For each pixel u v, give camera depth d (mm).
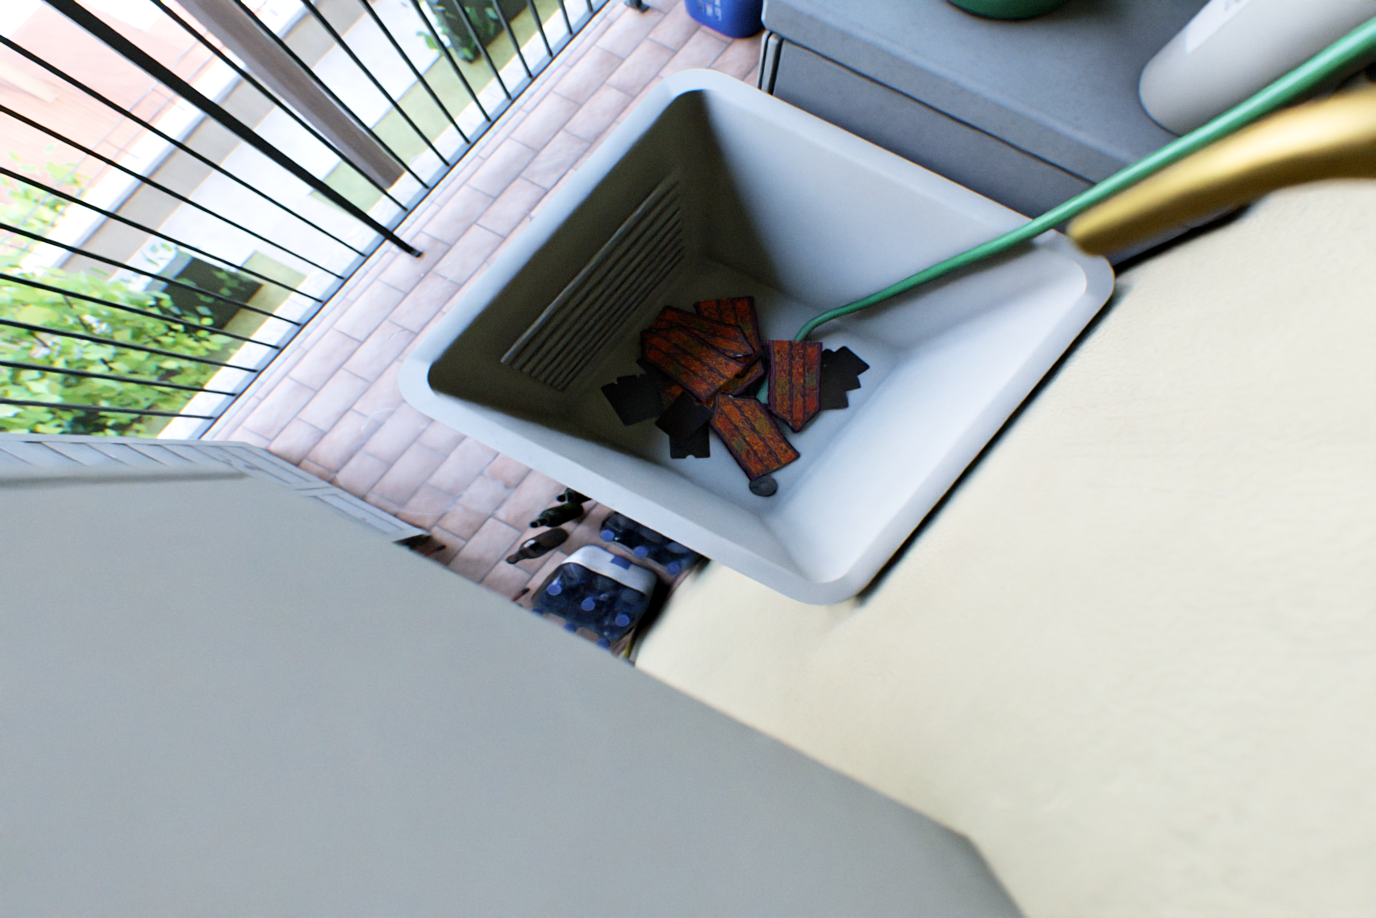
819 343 558
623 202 377
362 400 1174
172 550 108
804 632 374
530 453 326
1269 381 190
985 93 281
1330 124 77
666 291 588
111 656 78
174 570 103
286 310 1187
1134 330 297
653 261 476
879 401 551
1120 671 157
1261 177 87
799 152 355
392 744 88
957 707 201
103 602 87
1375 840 94
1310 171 82
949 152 332
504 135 1211
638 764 114
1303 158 81
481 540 1155
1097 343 322
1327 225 225
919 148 341
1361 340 171
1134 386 257
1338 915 92
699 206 483
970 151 324
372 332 1185
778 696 334
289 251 949
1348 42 187
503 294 336
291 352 1181
